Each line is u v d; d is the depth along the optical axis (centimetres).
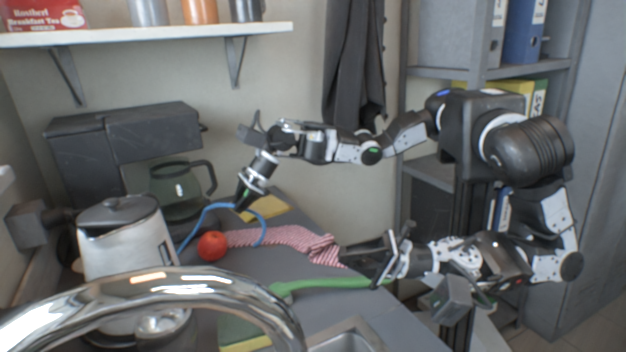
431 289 180.3
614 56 113.0
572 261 59.1
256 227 92.0
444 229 133.2
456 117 67.5
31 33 61.2
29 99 82.5
